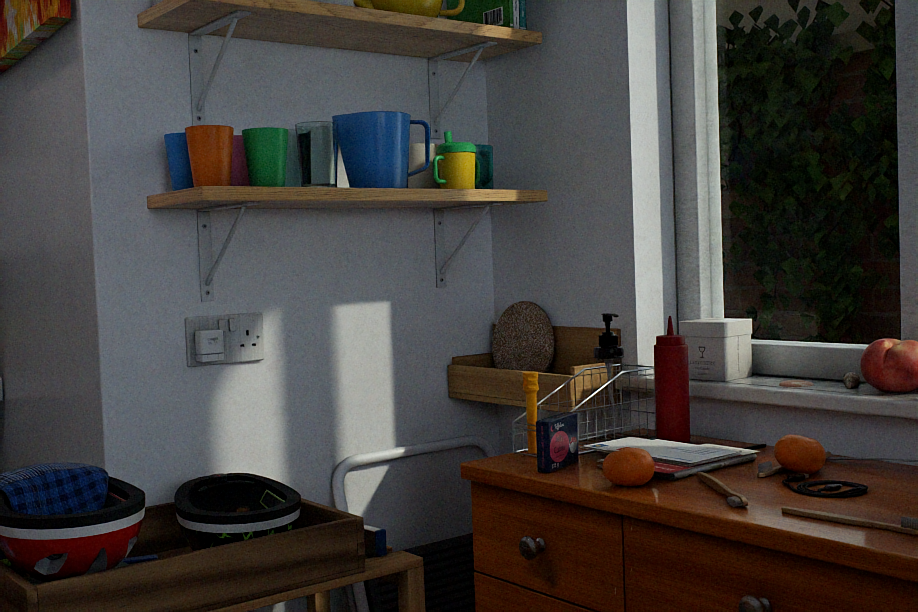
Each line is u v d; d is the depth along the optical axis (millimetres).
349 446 2013
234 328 1846
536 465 1587
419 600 1684
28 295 2007
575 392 1772
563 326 2057
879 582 1101
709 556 1277
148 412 1768
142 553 1730
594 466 1563
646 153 1925
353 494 2020
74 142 1752
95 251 1711
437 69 2124
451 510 2166
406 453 2068
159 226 1776
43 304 1936
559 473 1523
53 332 1899
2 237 2124
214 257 1838
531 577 1539
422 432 2118
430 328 2127
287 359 1928
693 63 1917
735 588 1249
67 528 1361
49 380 1935
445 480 2155
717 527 1246
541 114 2080
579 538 1454
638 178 1912
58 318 1872
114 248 1729
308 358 1955
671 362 1696
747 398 1689
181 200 1648
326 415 1981
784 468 1479
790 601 1189
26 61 1932
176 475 1800
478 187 2063
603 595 1424
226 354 1844
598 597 1431
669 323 1716
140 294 1757
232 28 1693
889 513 1229
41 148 1892
